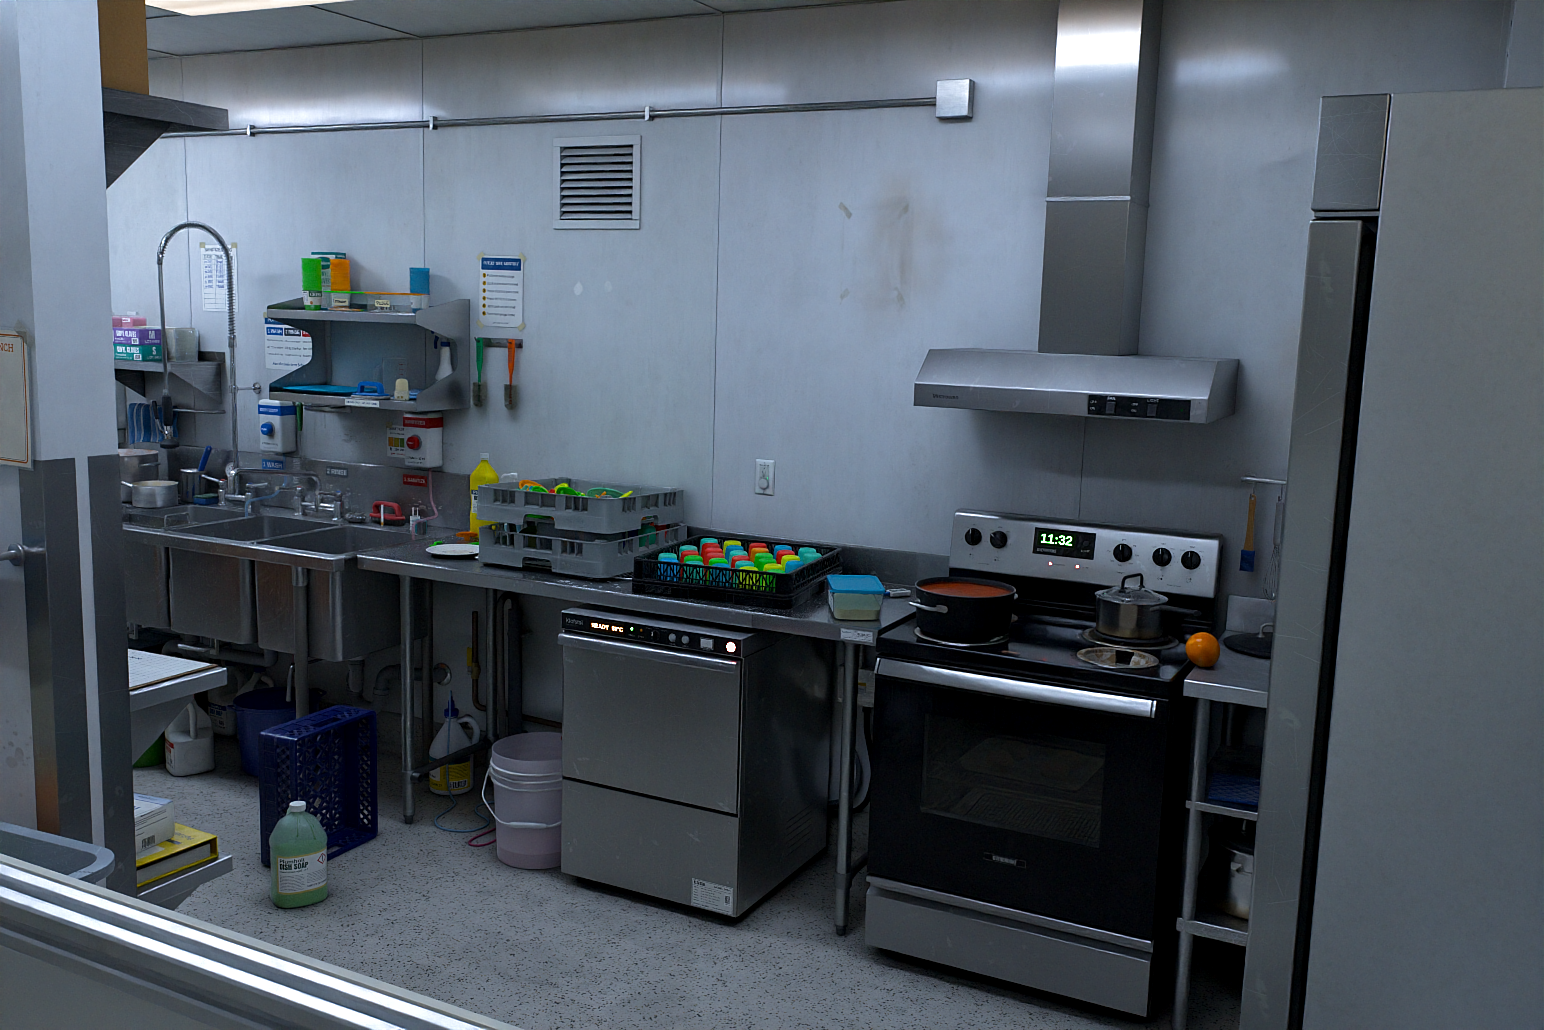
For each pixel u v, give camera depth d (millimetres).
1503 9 3272
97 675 2008
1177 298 3696
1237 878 3296
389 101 4866
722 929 3824
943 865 3516
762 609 3759
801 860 4185
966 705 3433
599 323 4568
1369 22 3405
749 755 3795
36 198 1855
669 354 4456
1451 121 1256
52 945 497
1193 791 3251
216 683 2316
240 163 5236
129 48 2245
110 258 5638
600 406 4606
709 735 3782
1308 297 1331
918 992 3503
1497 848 1311
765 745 3881
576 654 3961
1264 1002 1433
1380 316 1302
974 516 3957
